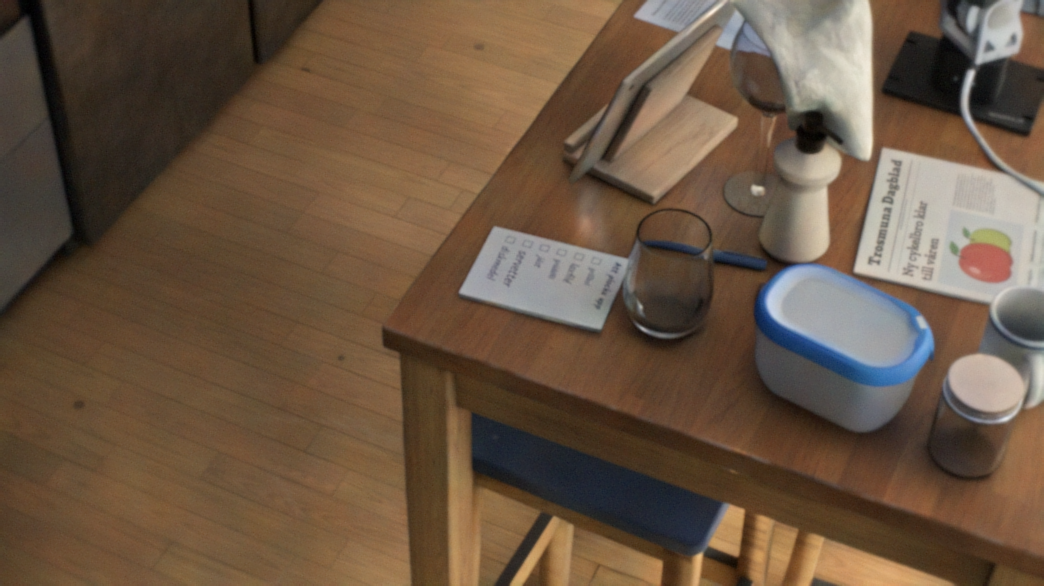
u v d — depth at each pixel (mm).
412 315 1719
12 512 2831
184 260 3272
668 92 1843
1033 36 2091
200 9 3280
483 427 2000
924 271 1779
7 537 2794
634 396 1652
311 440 2967
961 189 1873
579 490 1938
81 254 3276
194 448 2945
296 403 3026
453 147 3529
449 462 1833
